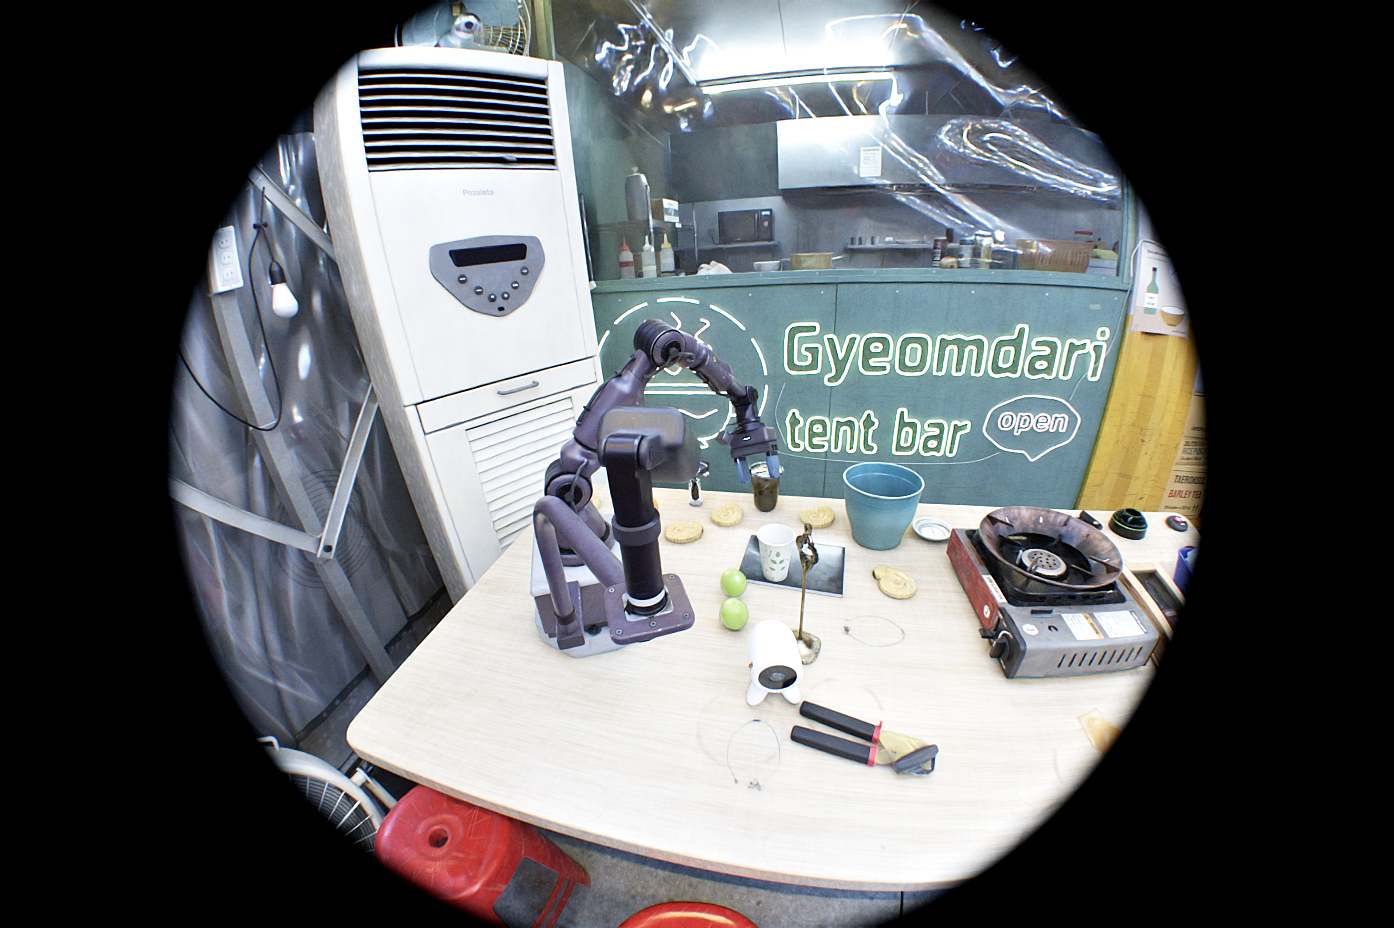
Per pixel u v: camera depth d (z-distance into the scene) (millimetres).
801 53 2334
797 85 2900
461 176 1026
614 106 2901
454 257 1063
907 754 589
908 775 586
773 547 928
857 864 487
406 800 820
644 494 294
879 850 499
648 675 789
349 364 3024
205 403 1847
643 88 2829
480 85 1082
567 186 1234
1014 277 1480
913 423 1804
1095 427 1625
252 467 1517
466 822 790
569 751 661
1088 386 1571
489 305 1162
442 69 932
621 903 965
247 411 992
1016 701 665
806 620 882
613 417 319
